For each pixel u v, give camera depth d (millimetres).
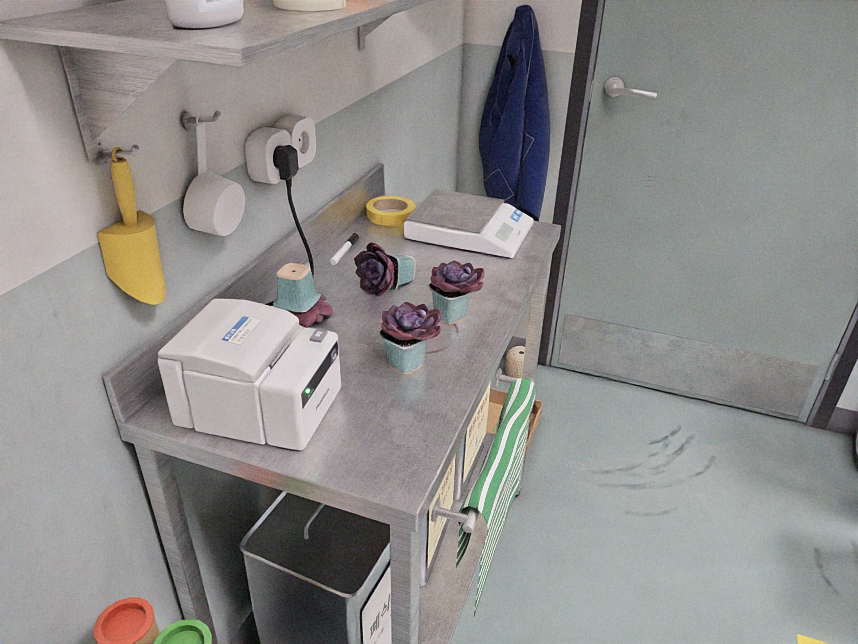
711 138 1898
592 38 1874
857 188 1834
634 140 1974
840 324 2036
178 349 847
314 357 886
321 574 1086
